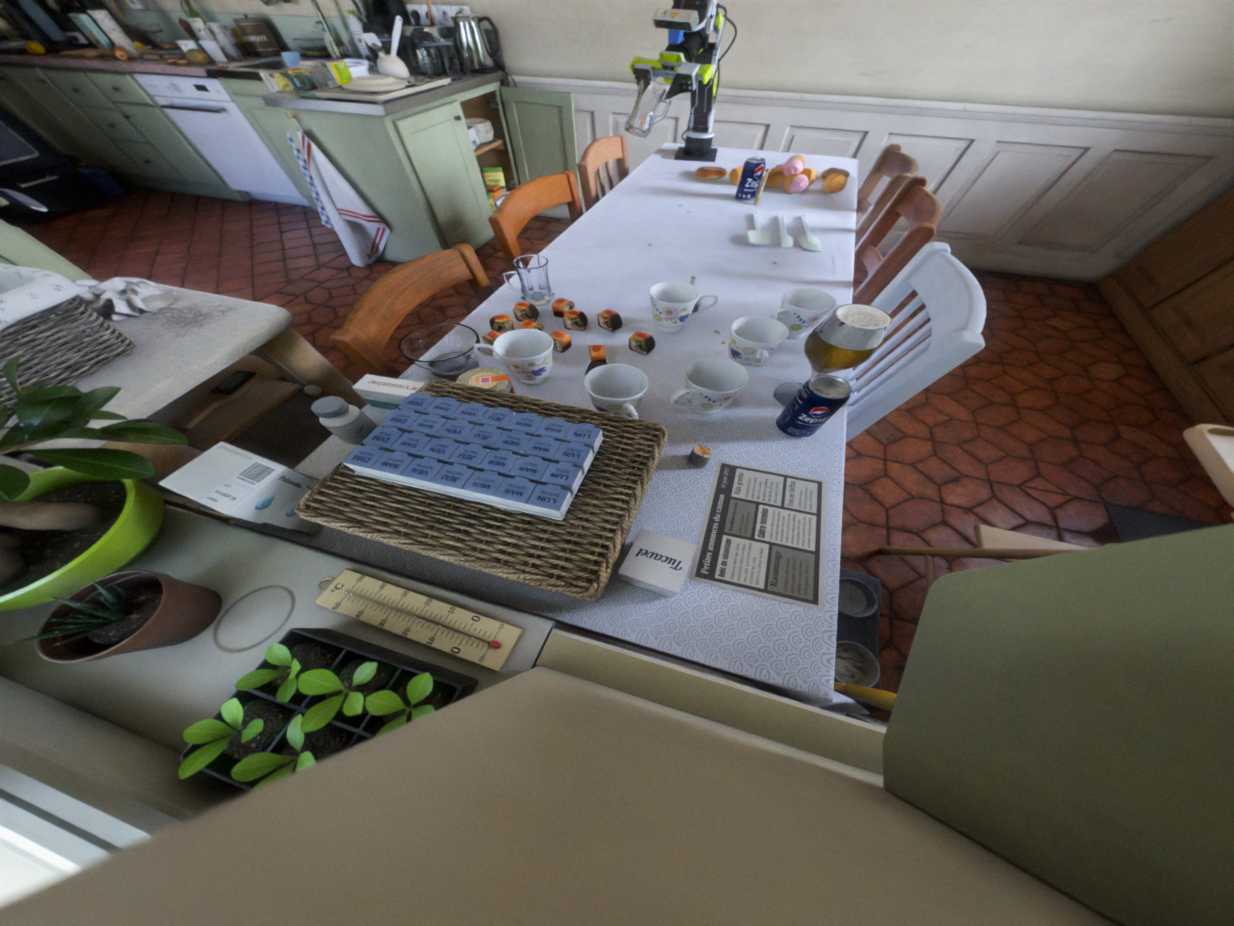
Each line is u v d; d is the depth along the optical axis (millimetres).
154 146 2681
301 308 2050
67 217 2751
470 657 360
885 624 1084
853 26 1654
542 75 2092
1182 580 156
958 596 259
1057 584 202
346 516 384
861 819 177
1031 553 809
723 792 158
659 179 1310
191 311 708
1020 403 1636
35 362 538
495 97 2226
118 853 56
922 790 233
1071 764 169
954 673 241
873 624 1082
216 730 287
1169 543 164
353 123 1684
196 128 2471
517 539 371
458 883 68
